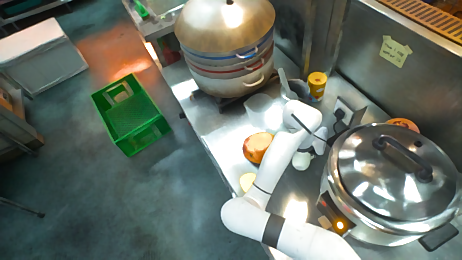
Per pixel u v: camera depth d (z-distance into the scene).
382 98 1.117
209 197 1.853
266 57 1.289
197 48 1.161
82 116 2.447
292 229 0.634
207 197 1.855
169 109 2.353
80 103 2.546
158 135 2.209
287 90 1.136
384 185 0.670
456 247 0.827
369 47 1.047
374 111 1.134
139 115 2.356
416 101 0.975
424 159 0.685
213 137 1.169
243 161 1.085
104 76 2.721
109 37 3.099
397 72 0.987
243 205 0.693
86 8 3.546
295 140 0.703
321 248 0.593
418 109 0.984
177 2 2.140
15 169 2.209
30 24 3.495
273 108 1.214
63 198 1.999
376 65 1.060
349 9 1.045
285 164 0.716
